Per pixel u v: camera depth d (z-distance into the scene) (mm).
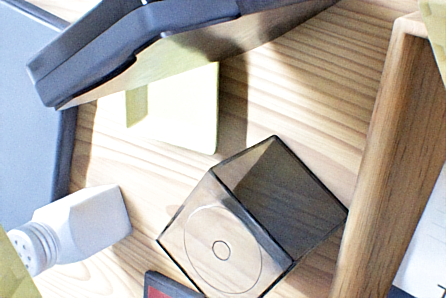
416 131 397
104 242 543
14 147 592
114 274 603
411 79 385
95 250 535
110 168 565
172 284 546
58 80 286
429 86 385
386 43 398
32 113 564
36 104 558
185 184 522
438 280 414
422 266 417
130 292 598
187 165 515
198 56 348
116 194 560
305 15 392
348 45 412
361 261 433
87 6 526
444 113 384
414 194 409
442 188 395
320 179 451
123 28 256
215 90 454
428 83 385
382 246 433
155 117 512
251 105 465
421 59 383
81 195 554
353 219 393
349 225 396
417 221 414
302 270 482
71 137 569
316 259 473
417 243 414
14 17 542
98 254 607
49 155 568
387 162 403
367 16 400
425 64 382
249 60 456
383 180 410
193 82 482
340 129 432
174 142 489
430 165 398
